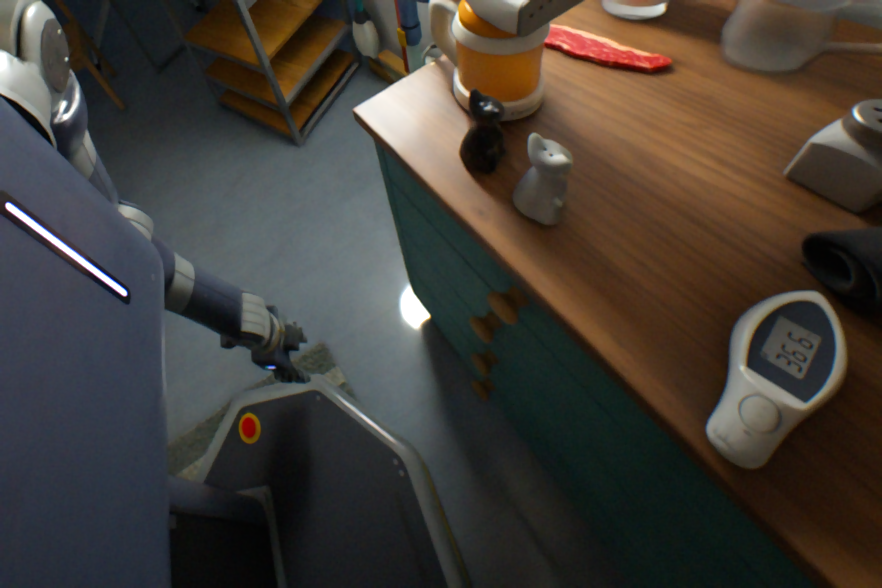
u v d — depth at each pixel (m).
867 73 0.422
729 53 0.485
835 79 0.429
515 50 0.451
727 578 0.396
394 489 0.749
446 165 0.517
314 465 0.810
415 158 0.539
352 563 0.707
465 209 0.473
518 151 0.496
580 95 0.516
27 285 0.177
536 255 0.418
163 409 0.239
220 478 0.849
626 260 0.390
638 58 0.512
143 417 0.217
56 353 0.178
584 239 0.413
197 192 1.696
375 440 0.803
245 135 1.816
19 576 0.130
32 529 0.139
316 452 0.822
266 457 0.845
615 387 0.398
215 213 1.594
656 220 0.402
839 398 0.294
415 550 0.691
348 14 1.671
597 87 0.515
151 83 2.354
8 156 0.195
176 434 1.143
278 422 0.877
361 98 1.721
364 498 0.755
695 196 0.404
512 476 0.872
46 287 0.187
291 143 1.693
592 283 0.387
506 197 0.466
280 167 1.631
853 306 0.317
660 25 0.542
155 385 0.238
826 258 0.333
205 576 0.536
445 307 0.833
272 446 0.853
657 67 0.498
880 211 0.351
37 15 0.298
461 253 0.587
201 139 1.898
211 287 0.610
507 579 0.787
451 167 0.513
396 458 0.775
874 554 0.251
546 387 0.562
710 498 0.352
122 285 0.244
